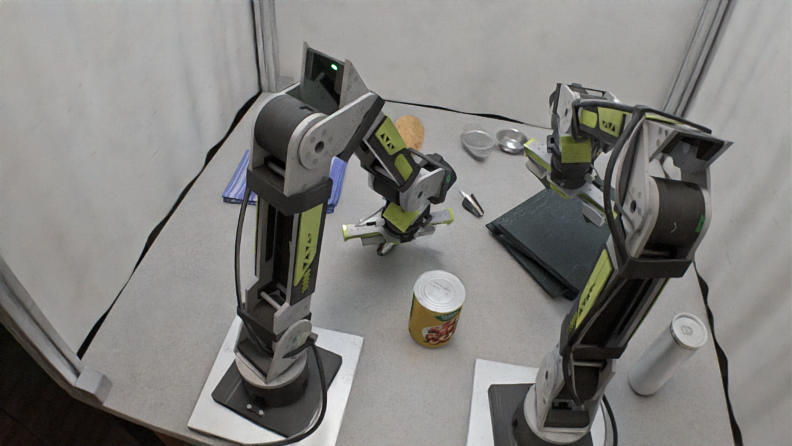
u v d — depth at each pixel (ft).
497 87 3.859
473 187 3.341
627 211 1.299
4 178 1.598
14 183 1.657
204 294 2.566
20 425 2.537
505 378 2.273
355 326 2.495
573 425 1.786
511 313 2.606
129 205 2.560
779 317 2.003
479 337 2.488
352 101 1.426
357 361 2.303
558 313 2.619
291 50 3.941
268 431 2.013
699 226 1.173
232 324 2.396
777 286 2.040
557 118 2.170
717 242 2.693
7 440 2.415
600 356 1.620
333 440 2.009
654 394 2.257
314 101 1.564
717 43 2.985
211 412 2.048
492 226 3.014
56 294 2.019
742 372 2.185
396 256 2.855
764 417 1.918
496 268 2.832
